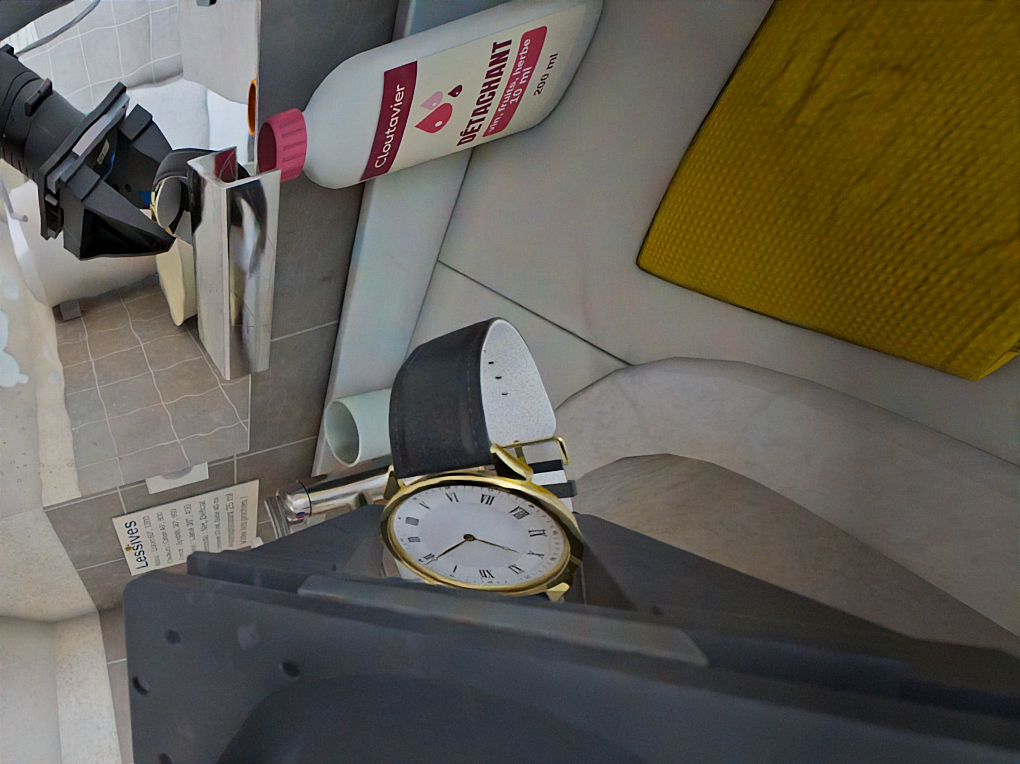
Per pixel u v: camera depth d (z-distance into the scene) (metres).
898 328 0.164
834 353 0.185
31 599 0.728
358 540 0.113
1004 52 0.134
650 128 0.221
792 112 0.175
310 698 0.058
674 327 0.233
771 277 0.191
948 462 0.162
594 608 0.057
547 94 0.248
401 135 0.252
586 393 0.277
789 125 0.176
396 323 0.410
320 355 0.446
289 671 0.066
